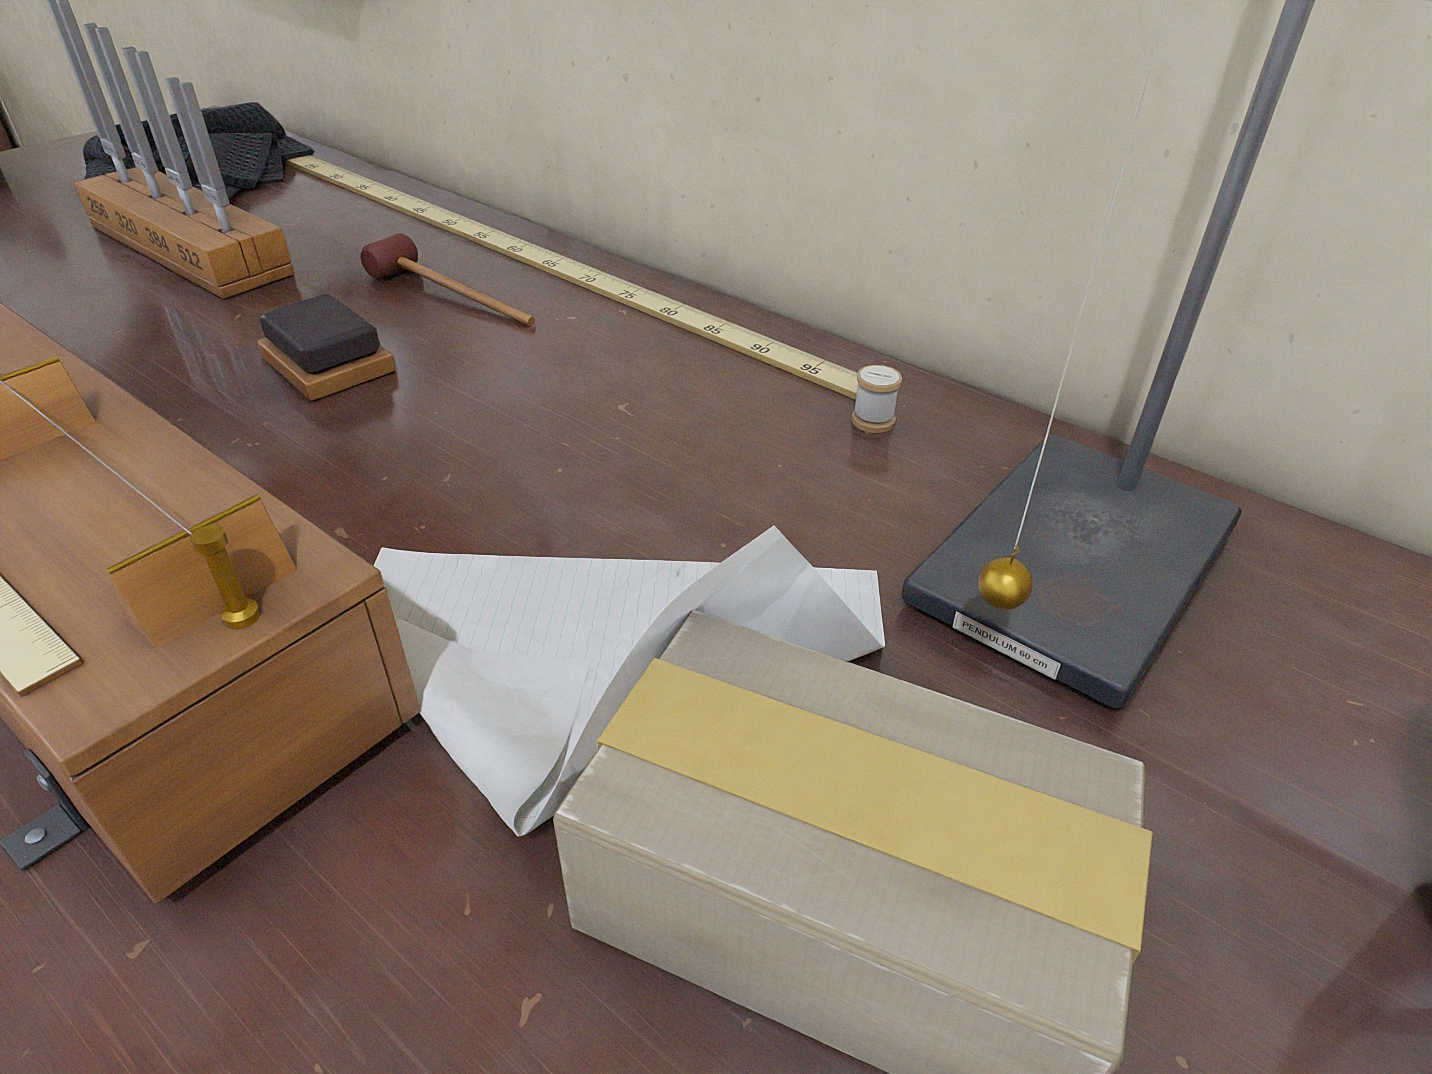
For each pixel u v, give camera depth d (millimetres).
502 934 387
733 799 346
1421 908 404
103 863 407
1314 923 398
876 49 665
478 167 1004
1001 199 661
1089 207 625
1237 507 587
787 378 740
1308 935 394
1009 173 648
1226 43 534
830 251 773
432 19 937
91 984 368
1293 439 616
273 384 716
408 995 367
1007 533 561
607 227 925
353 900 397
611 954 381
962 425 693
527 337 783
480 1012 363
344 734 424
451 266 887
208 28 1210
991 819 341
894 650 515
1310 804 444
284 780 407
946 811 343
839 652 477
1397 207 521
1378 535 611
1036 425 695
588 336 786
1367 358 566
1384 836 431
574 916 379
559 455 652
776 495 622
